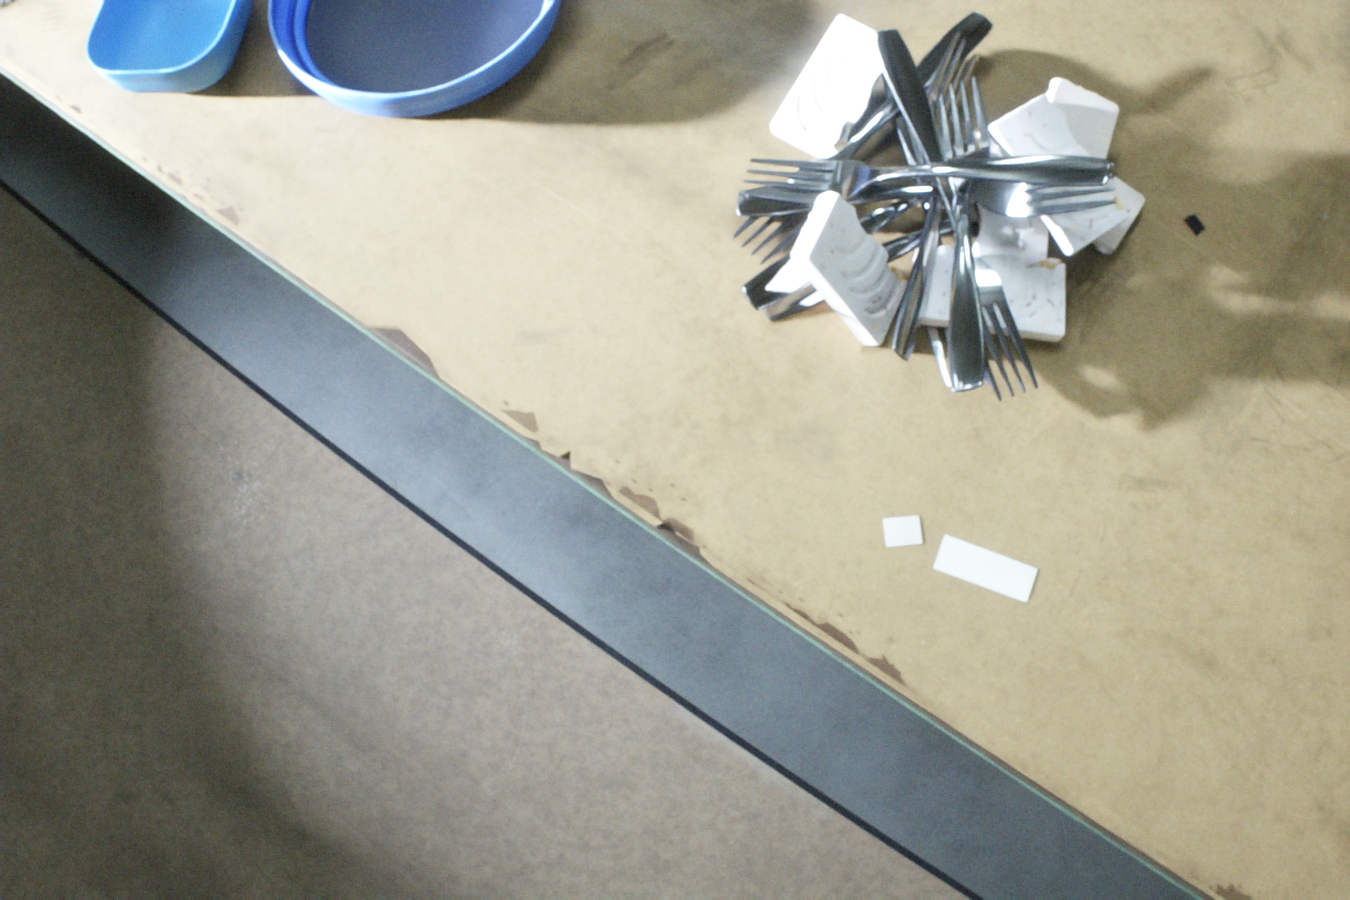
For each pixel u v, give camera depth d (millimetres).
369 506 1503
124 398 1558
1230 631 560
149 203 1649
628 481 593
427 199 640
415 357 620
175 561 1492
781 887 1358
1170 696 553
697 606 1460
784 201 615
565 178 640
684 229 629
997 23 662
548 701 1429
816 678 1431
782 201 616
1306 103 644
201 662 1454
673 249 626
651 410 602
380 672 1445
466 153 647
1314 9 665
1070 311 610
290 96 664
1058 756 548
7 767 1419
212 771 1415
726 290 619
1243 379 596
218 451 1531
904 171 571
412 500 1509
